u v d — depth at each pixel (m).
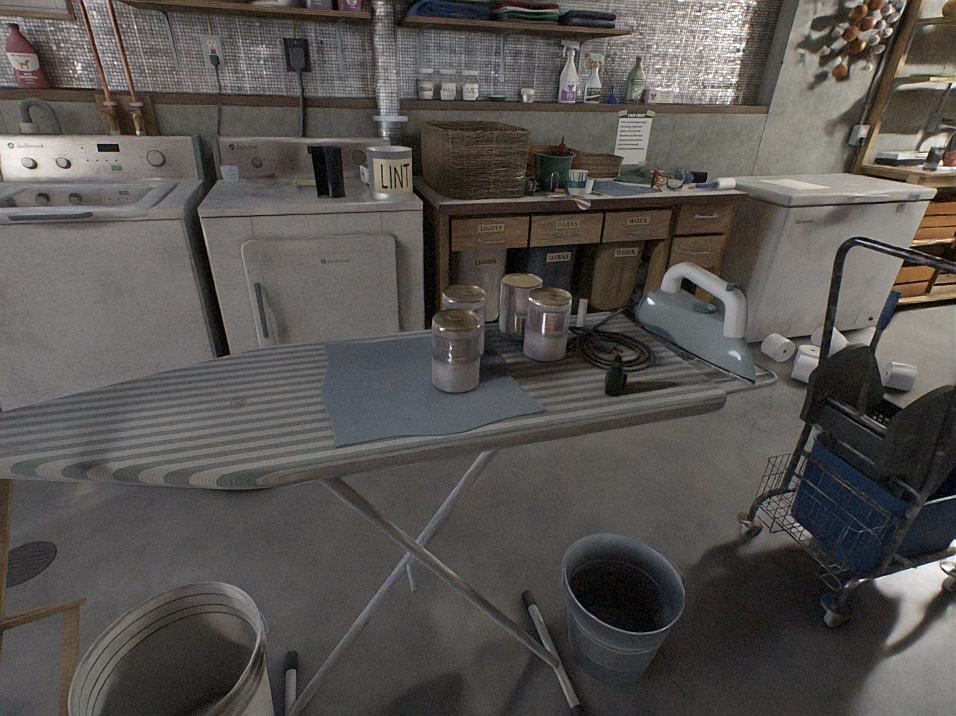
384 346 0.925
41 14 2.002
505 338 0.960
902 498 1.320
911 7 2.929
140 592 1.472
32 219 1.524
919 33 3.045
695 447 2.132
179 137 2.058
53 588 1.478
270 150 2.150
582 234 2.247
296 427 0.707
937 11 3.014
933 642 1.413
